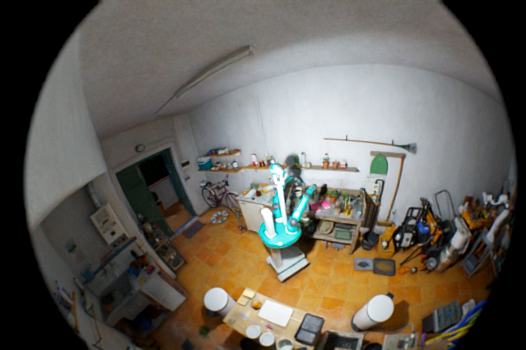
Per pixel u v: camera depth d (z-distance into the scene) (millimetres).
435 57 387
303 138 2181
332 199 2087
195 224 3553
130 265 1257
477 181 684
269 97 2105
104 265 917
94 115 603
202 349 928
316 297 1580
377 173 1793
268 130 2402
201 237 3080
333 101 1705
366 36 582
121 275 1128
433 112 976
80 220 711
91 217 808
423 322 509
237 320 933
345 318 1178
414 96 1059
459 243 700
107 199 1140
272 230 1631
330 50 966
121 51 263
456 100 615
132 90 745
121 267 1172
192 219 3792
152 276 1256
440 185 1263
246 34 632
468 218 750
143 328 876
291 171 2570
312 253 2303
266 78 1928
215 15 371
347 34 620
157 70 686
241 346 968
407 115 1246
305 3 346
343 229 2263
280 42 813
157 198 3897
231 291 1847
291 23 547
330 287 1664
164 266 1888
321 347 788
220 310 1162
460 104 586
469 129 608
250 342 1094
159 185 4309
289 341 711
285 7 387
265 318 931
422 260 1317
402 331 625
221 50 782
